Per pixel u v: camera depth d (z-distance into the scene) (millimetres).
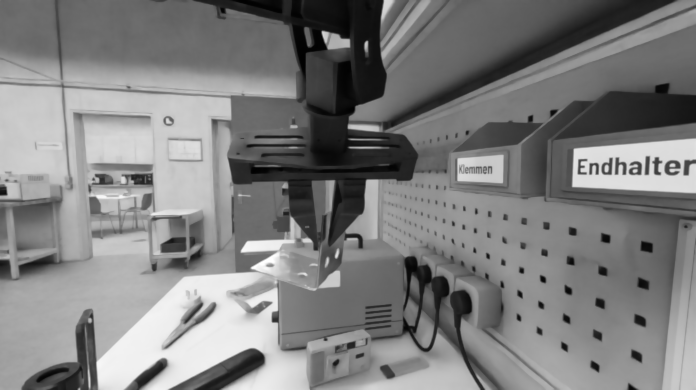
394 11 334
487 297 469
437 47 428
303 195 236
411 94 685
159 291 3005
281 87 4411
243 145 220
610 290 313
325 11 144
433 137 698
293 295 575
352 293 603
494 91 503
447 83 599
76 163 3899
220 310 760
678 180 127
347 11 156
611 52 311
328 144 220
